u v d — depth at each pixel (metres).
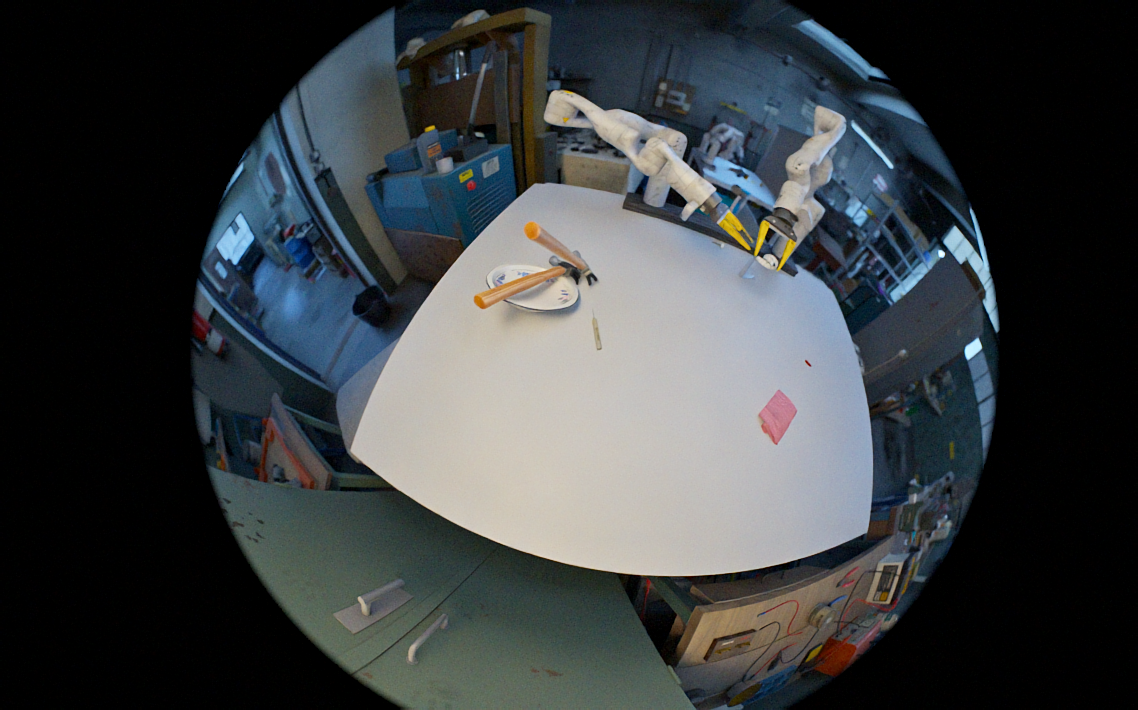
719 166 2.076
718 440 0.463
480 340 0.516
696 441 0.459
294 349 1.130
